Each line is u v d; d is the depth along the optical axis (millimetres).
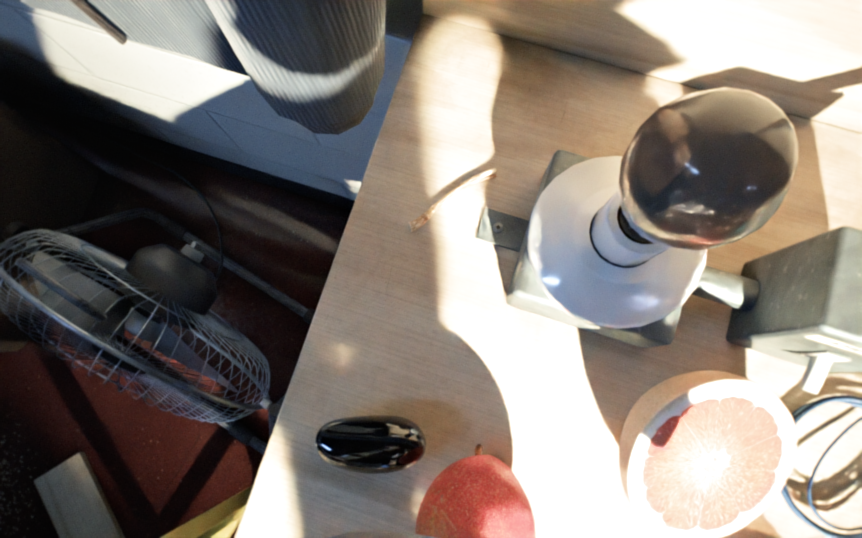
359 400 434
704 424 358
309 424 433
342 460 401
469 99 472
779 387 423
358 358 440
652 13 401
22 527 1302
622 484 376
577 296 372
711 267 406
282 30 262
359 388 436
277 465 429
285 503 424
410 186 462
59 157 1282
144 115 1181
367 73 333
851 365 372
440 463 424
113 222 1294
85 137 1461
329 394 436
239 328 1358
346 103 346
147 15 402
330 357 441
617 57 461
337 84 319
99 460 1320
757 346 407
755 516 384
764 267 401
